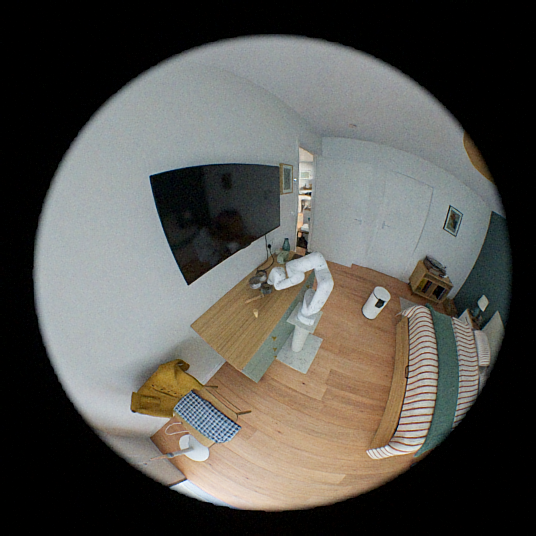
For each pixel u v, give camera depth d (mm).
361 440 422
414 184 1149
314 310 732
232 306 917
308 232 2917
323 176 1868
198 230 590
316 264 653
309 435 617
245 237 907
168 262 562
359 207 1858
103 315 274
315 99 519
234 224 781
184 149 384
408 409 337
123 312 376
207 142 452
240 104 413
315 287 2181
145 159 265
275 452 486
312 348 1379
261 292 1019
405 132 459
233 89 292
